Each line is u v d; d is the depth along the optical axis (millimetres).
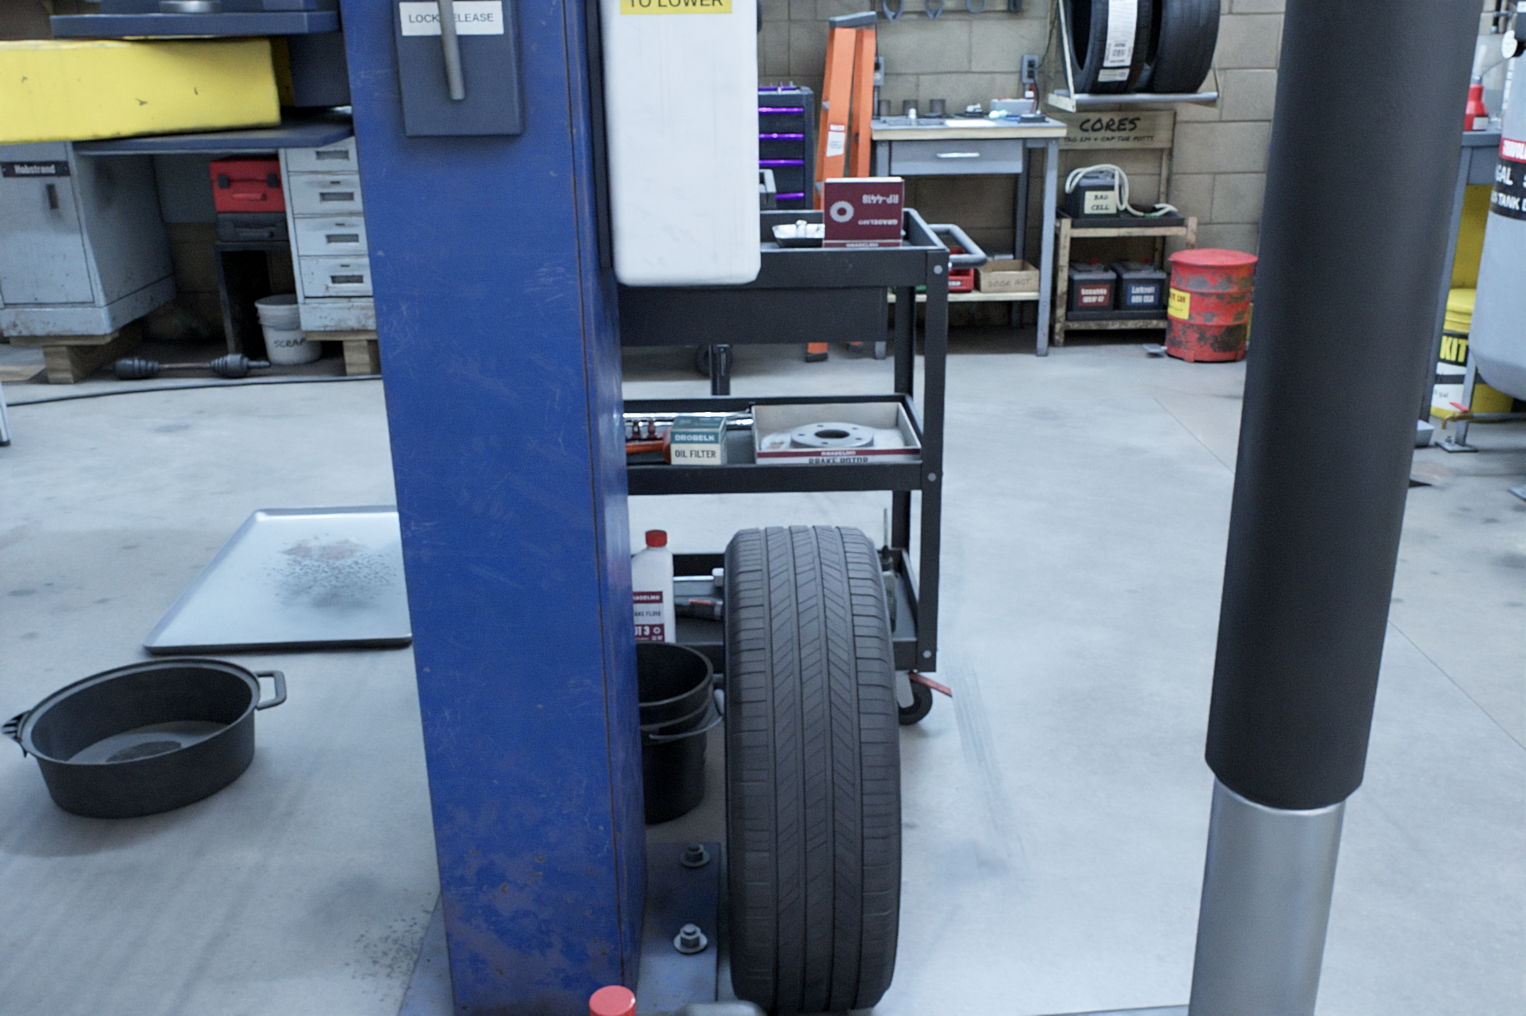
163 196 5523
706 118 1519
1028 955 1986
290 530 3648
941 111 5395
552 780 1728
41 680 2853
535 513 1605
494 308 1522
